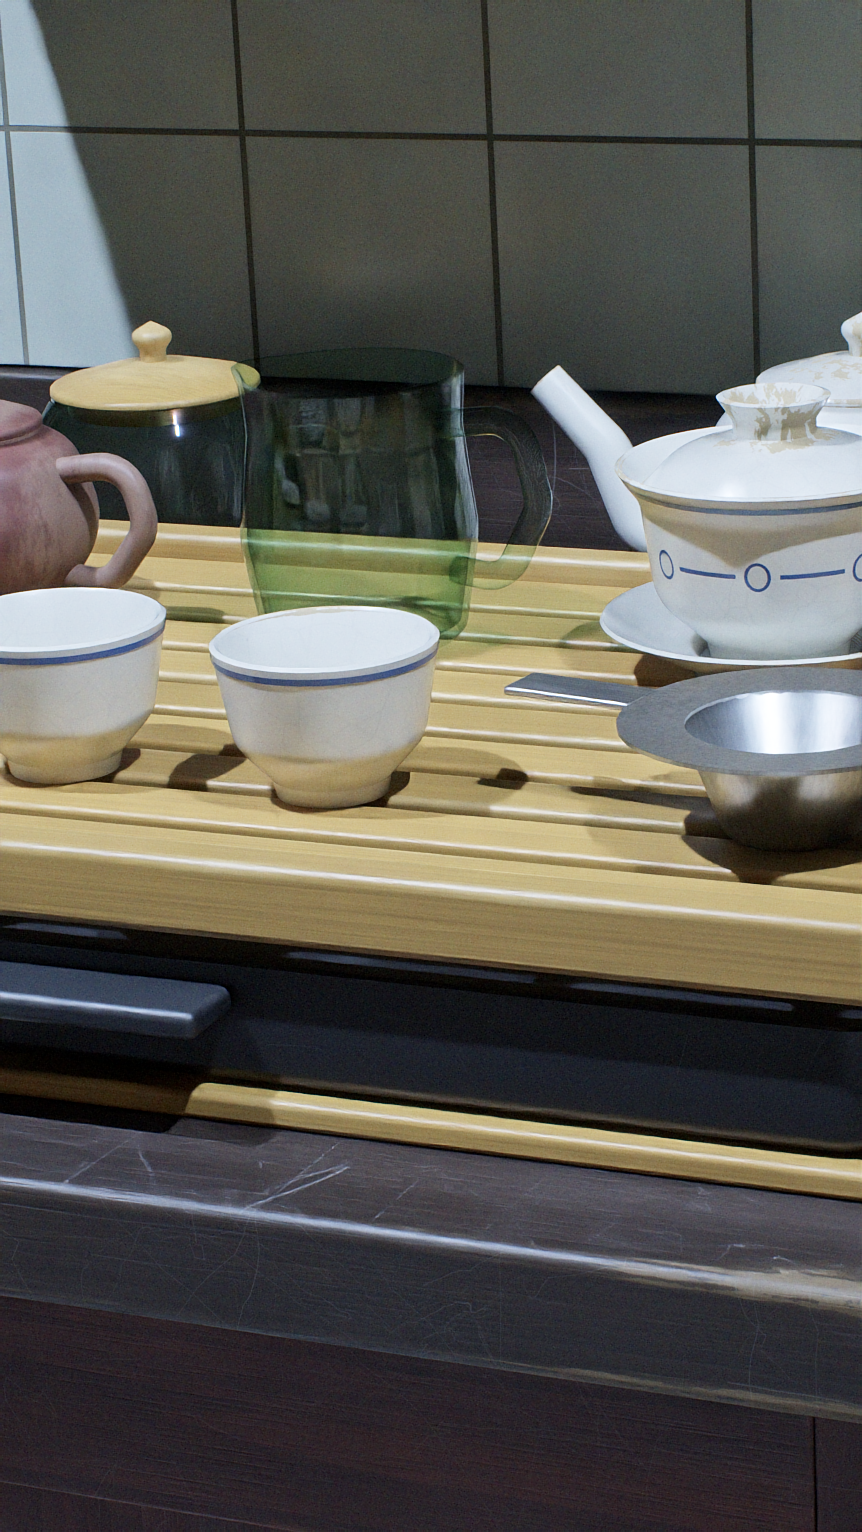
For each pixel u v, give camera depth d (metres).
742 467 1.152
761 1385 0.954
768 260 1.507
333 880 1.018
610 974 0.994
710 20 1.487
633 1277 0.959
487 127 1.536
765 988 0.977
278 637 1.120
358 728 1.074
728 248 1.511
